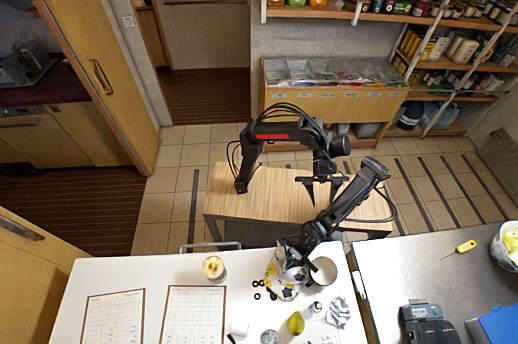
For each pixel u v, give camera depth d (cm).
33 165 201.9
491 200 218.7
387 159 245.6
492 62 203.1
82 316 78.3
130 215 194.4
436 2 159.2
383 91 191.5
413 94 221.4
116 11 162.8
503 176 227.2
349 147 69.8
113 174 218.8
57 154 193.7
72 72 168.6
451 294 87.5
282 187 118.6
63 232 181.1
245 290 87.8
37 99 147.7
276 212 110.1
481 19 174.5
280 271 87.1
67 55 120.4
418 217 204.9
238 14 272.3
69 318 77.5
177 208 201.0
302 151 246.9
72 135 178.8
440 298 86.5
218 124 266.2
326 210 77.8
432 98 217.9
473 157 253.9
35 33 164.6
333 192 71.3
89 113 164.1
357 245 99.4
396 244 100.1
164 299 84.1
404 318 80.3
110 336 75.2
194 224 192.8
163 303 83.3
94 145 190.7
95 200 200.9
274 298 86.2
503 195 223.0
